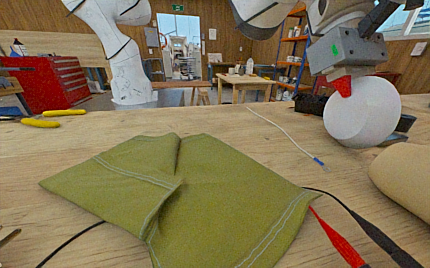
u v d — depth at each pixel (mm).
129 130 321
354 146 256
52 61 1983
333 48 223
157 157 210
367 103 217
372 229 126
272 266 117
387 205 171
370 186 196
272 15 274
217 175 204
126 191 157
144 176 177
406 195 149
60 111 377
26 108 1804
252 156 248
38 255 122
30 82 1971
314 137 312
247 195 172
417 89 1686
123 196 151
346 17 231
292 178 205
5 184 185
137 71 588
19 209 157
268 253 124
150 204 139
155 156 214
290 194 171
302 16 3073
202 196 170
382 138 217
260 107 484
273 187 184
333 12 226
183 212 153
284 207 155
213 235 134
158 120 372
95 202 147
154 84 1672
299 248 131
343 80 239
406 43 1731
